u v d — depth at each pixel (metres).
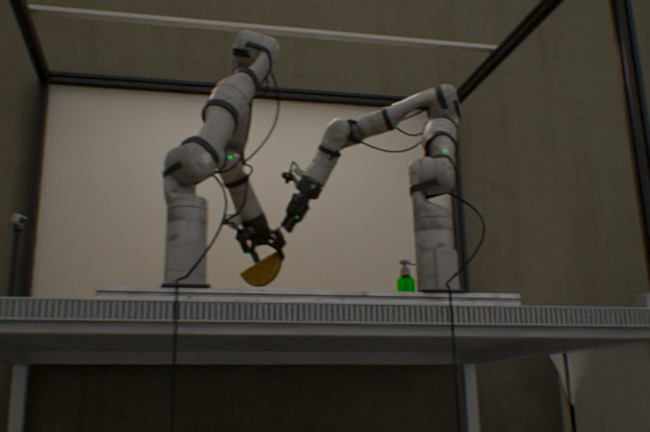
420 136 3.034
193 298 1.502
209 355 2.580
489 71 2.720
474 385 2.735
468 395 2.720
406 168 2.983
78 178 2.715
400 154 2.995
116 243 2.678
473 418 2.700
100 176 2.733
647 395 2.625
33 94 2.806
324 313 1.503
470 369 2.748
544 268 3.091
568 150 3.276
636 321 1.635
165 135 2.824
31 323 1.428
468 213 3.081
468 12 3.356
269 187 2.849
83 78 2.790
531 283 3.059
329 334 1.534
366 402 2.773
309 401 2.727
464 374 2.741
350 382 2.780
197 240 1.540
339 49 3.155
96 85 2.809
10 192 2.689
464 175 3.126
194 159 1.562
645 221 1.772
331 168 2.112
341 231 2.857
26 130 2.763
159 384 2.625
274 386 2.713
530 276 3.067
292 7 3.159
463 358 2.756
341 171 2.925
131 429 2.565
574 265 3.127
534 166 3.214
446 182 1.676
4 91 2.784
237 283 2.724
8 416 2.490
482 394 2.883
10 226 2.657
